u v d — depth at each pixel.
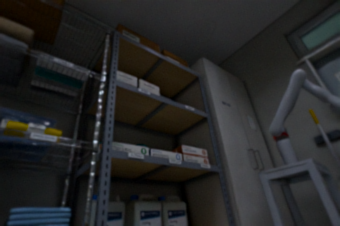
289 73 1.984
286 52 2.068
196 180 1.578
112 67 1.224
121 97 1.341
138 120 1.624
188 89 2.017
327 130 1.612
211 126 1.599
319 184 1.045
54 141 0.819
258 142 1.879
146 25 2.181
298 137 1.765
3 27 0.989
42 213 0.754
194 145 1.736
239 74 2.476
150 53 1.610
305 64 1.886
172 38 2.361
